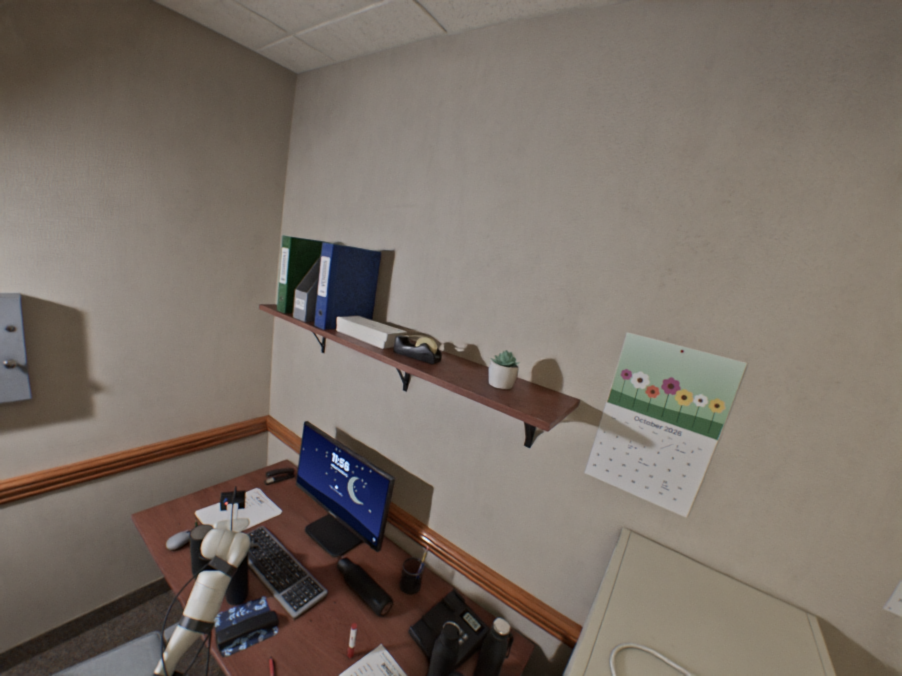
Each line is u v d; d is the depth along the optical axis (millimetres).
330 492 1457
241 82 1453
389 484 1272
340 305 1304
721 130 784
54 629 1358
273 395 1992
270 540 1371
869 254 661
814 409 738
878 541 683
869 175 646
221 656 953
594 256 977
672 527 925
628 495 984
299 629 1084
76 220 1156
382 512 1295
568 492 1083
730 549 851
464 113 1156
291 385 1876
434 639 1110
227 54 1376
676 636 662
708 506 874
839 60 647
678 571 841
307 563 1333
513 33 1034
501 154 1099
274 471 1734
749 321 795
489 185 1132
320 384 1729
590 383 1017
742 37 735
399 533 1522
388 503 1288
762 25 711
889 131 619
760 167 751
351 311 1354
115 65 1111
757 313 785
